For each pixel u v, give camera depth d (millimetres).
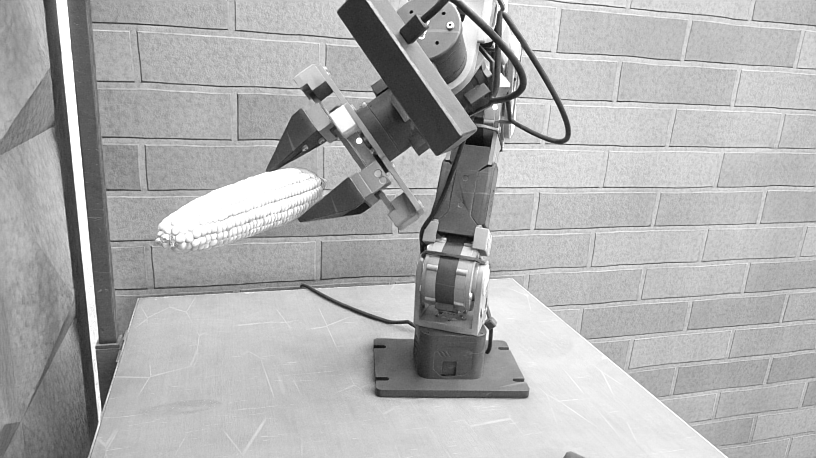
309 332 845
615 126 1102
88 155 699
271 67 907
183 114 892
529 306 978
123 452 581
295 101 931
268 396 688
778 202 1265
